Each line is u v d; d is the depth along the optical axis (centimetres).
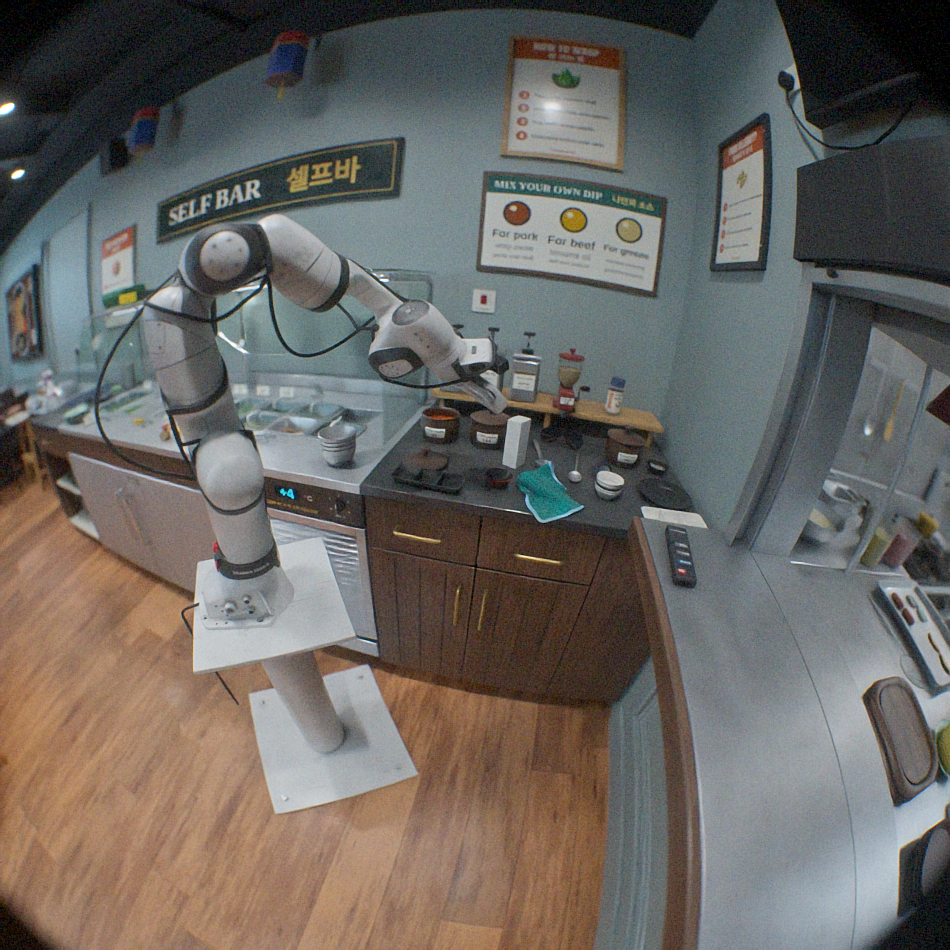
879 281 23.9
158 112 85.6
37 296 171.7
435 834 86.4
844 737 27.4
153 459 112.1
